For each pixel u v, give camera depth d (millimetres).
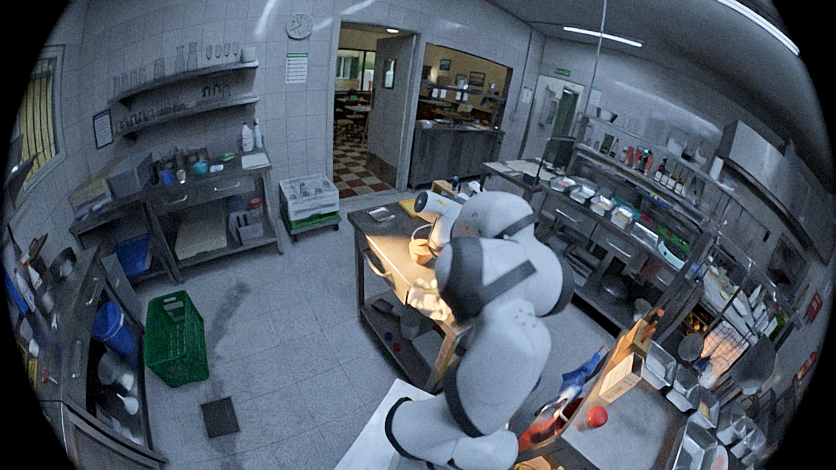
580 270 1905
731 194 848
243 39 1440
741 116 1224
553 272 324
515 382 255
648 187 1515
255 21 1403
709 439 230
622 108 2919
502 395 259
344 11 1806
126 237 1425
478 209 416
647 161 1463
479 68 5370
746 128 958
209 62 1360
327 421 1083
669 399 472
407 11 2133
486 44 2948
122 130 944
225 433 826
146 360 741
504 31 2967
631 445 384
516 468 792
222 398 990
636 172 1522
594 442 426
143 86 902
